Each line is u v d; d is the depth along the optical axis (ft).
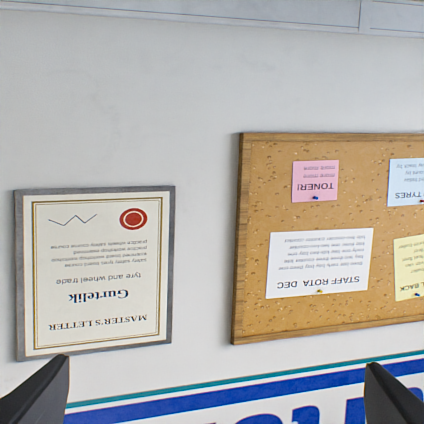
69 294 5.149
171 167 5.325
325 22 5.426
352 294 6.192
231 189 5.564
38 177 4.940
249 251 5.689
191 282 5.582
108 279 5.248
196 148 5.377
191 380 5.756
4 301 5.014
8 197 4.884
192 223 5.486
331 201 5.913
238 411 6.001
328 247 5.987
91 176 5.091
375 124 5.993
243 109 5.472
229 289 5.733
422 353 6.716
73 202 5.029
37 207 4.933
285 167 5.672
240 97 5.442
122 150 5.146
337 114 5.822
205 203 5.497
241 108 5.463
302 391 6.230
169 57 5.152
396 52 5.937
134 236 5.265
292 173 5.709
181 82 5.226
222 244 5.627
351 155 5.904
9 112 4.777
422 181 6.254
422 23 5.788
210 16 5.043
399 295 6.404
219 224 5.582
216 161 5.465
